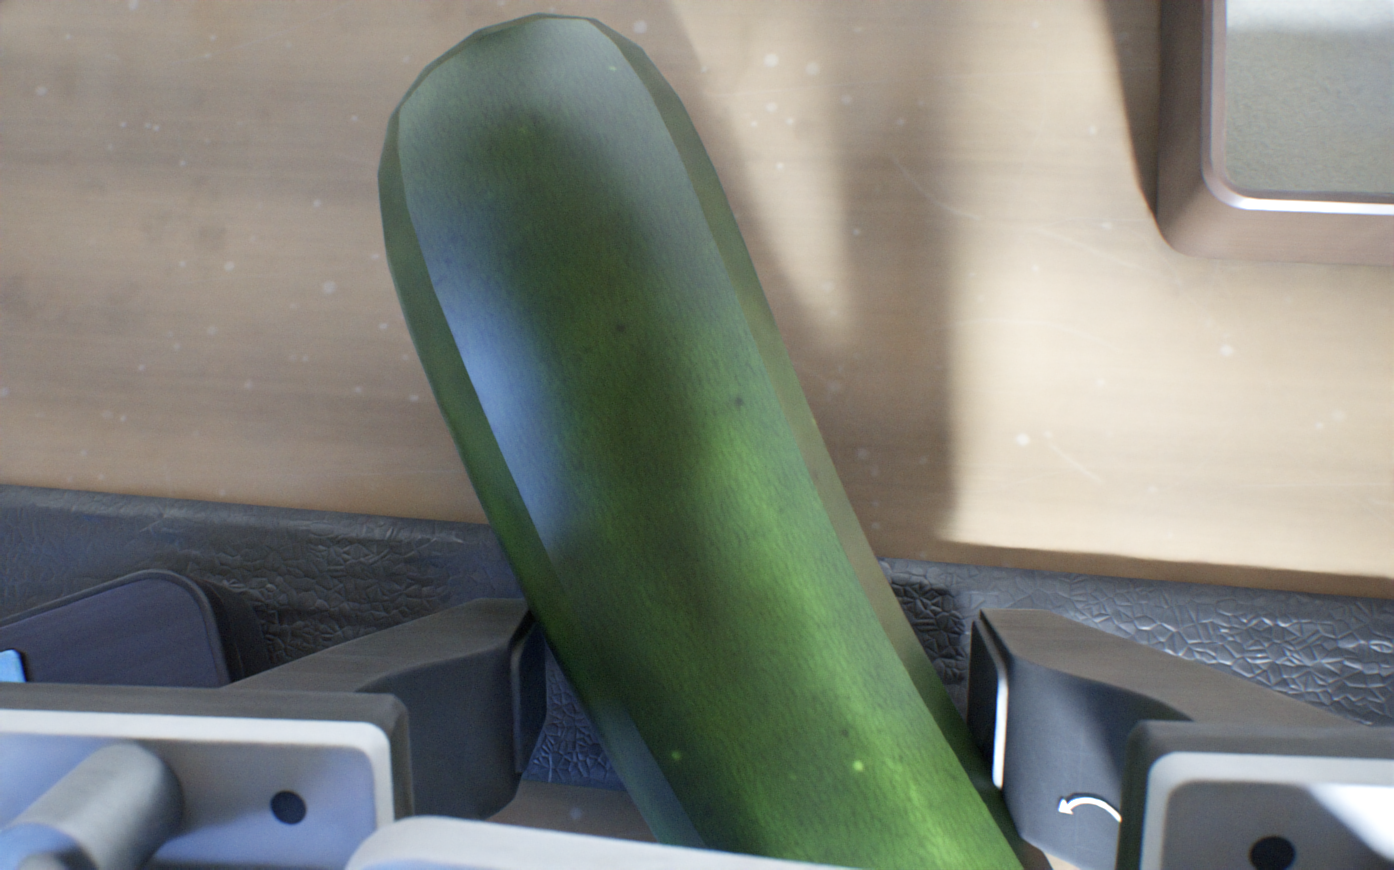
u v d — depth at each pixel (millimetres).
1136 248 187
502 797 151
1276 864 85
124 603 176
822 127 197
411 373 199
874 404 188
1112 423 182
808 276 193
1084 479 182
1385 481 176
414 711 140
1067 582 177
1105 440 182
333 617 192
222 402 203
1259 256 179
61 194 214
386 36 211
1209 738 90
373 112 209
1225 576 176
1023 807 140
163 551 198
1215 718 118
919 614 180
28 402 208
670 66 203
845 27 200
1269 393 180
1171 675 131
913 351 189
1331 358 180
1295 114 183
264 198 209
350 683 134
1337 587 174
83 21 220
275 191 209
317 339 203
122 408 205
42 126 218
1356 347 180
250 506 197
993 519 182
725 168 198
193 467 202
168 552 198
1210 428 180
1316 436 178
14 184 216
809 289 193
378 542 193
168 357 206
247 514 197
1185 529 178
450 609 164
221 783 96
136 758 94
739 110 200
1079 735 133
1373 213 162
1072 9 195
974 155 193
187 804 97
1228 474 179
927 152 194
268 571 195
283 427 201
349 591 192
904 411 187
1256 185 182
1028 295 188
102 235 212
